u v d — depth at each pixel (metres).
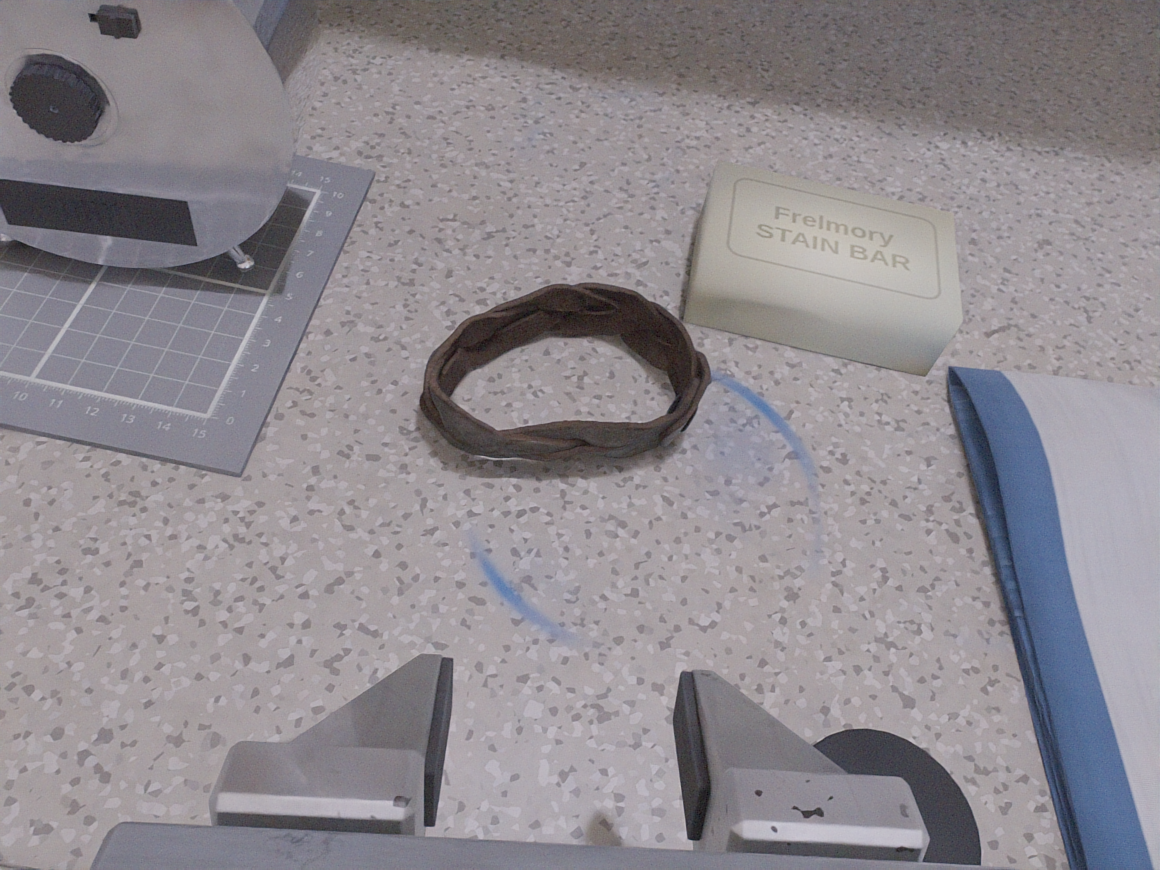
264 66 0.236
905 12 0.464
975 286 0.353
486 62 0.395
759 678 0.250
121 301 0.293
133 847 0.114
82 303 0.290
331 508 0.263
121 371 0.278
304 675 0.235
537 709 0.238
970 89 0.431
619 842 0.222
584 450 0.269
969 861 0.217
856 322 0.308
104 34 0.228
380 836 0.118
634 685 0.245
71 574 0.242
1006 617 0.271
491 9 0.418
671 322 0.290
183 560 0.248
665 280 0.333
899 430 0.307
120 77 0.240
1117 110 0.437
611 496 0.277
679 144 0.379
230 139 0.253
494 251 0.330
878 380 0.318
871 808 0.132
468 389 0.294
